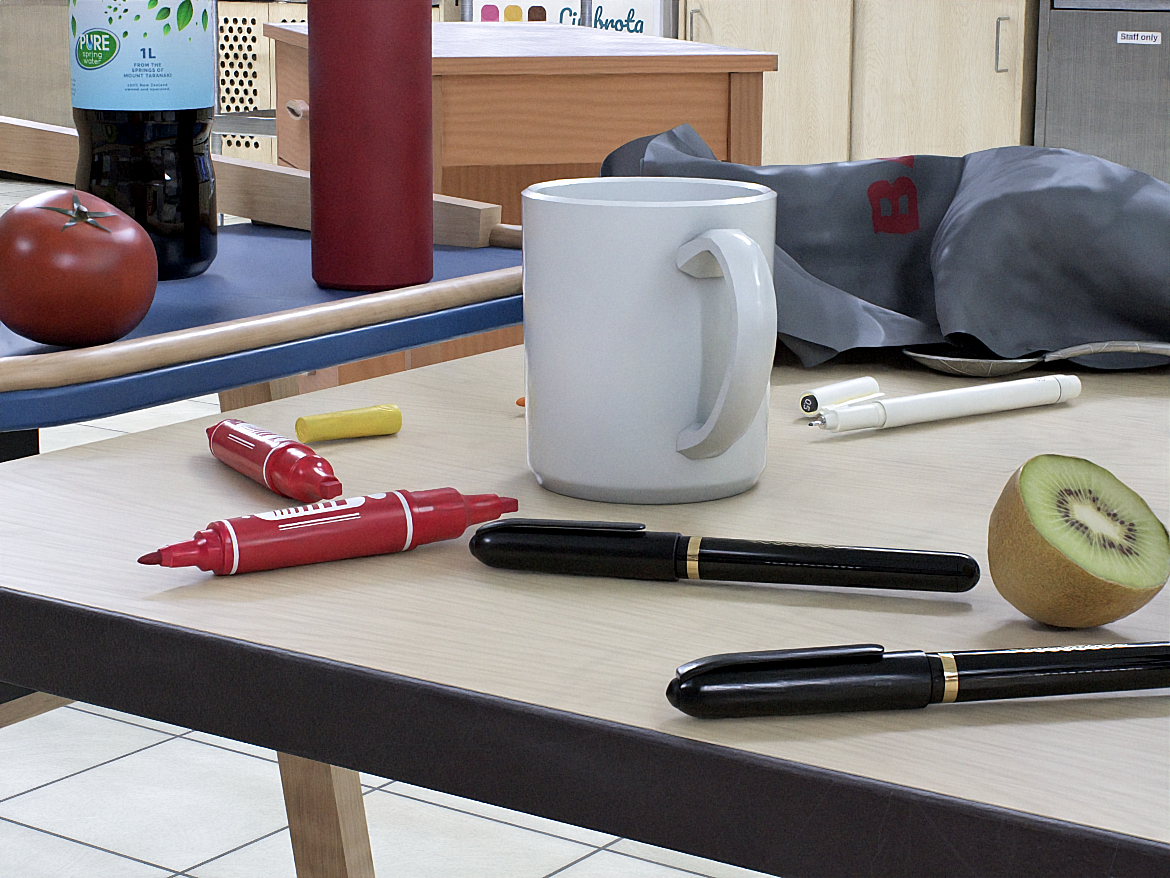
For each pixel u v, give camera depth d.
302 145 3.559
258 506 0.734
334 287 1.075
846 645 0.541
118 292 0.900
